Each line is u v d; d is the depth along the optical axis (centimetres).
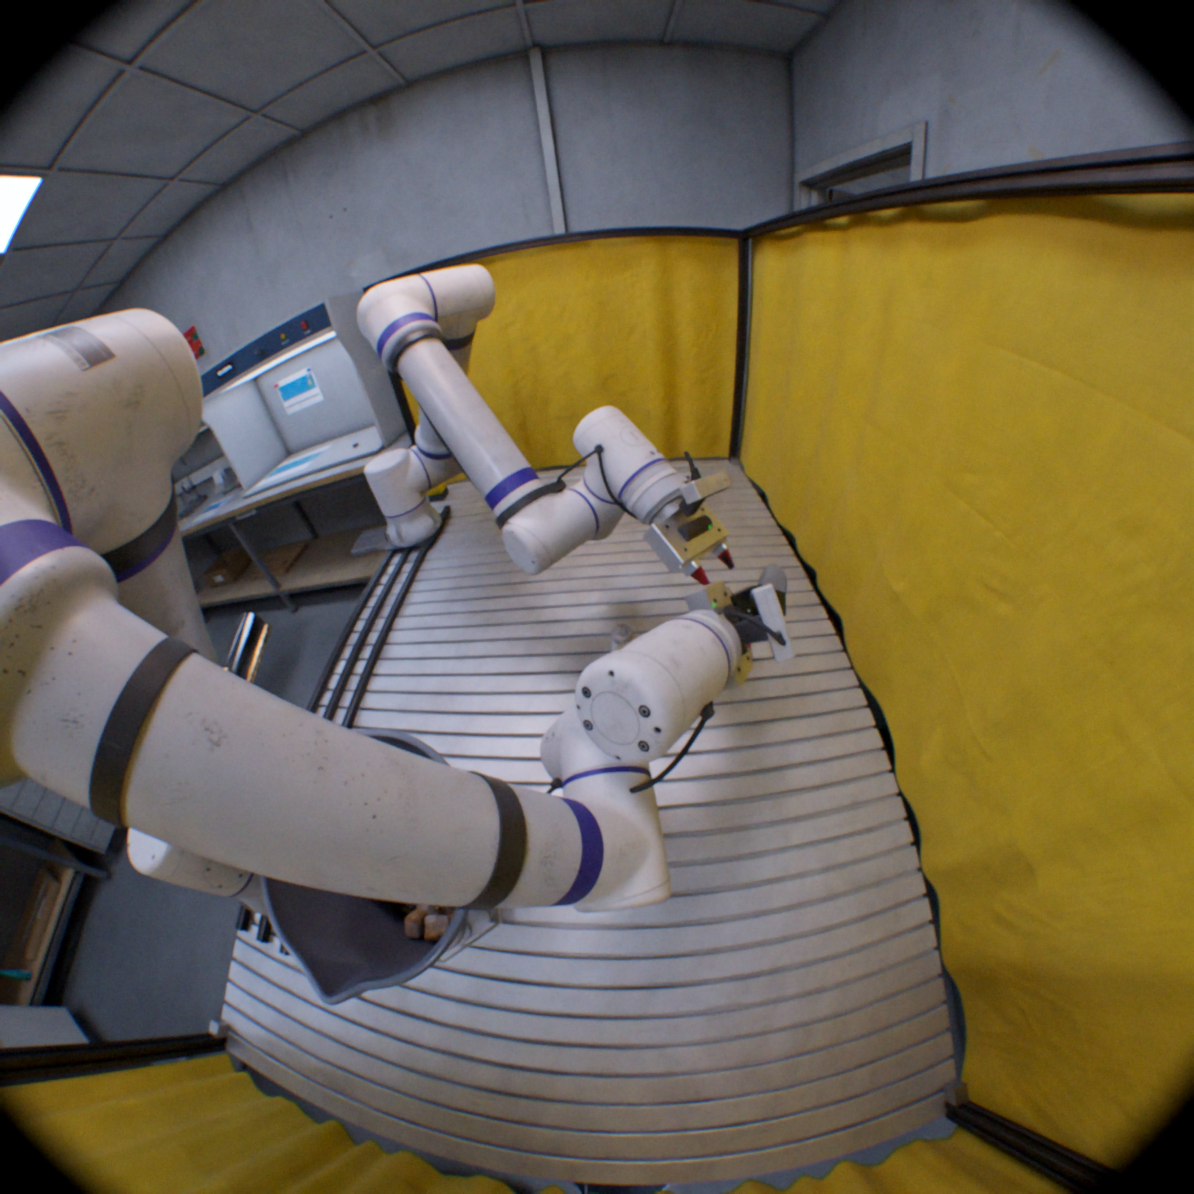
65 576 6.2
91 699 6.4
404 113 67.5
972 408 30.5
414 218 110.3
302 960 21.5
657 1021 33.0
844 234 42.3
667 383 119.8
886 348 44.6
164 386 12.5
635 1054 29.6
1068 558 21.0
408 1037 30.6
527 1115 22.8
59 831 56.1
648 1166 16.2
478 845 18.6
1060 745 21.0
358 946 29.8
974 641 37.5
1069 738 19.9
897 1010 25.2
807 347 69.8
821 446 76.4
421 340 51.6
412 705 75.5
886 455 53.6
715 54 49.9
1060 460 20.2
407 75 50.8
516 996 36.9
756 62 49.7
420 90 60.0
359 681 78.7
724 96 66.1
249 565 232.7
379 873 14.4
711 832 53.7
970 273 22.3
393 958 30.1
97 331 7.0
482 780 23.3
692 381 119.1
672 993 35.8
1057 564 22.6
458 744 68.5
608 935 43.2
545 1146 19.1
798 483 92.5
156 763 8.1
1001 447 27.8
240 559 224.4
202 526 153.7
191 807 8.8
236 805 10.3
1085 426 15.8
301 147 66.0
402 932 39.1
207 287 103.2
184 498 206.2
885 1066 19.6
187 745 9.4
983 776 32.6
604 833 27.1
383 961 28.4
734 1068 26.2
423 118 71.5
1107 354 10.6
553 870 21.9
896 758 53.7
